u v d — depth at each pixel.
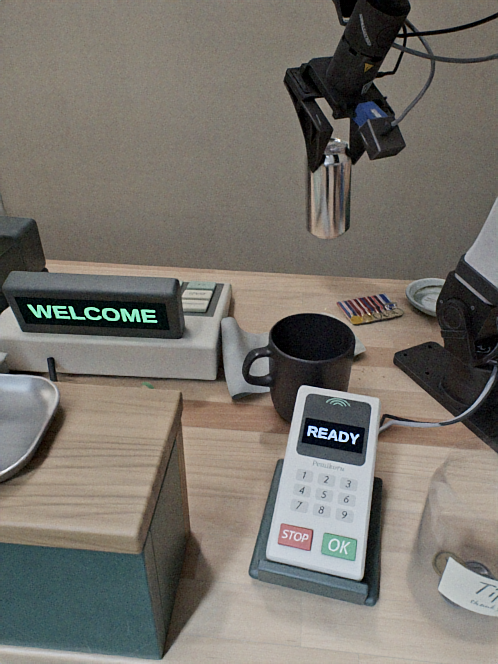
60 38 1.632
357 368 0.677
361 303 0.789
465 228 1.843
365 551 0.420
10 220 0.759
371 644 0.409
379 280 0.860
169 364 0.632
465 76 1.584
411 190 1.787
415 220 1.844
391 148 0.645
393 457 0.558
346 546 0.417
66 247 2.037
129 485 0.333
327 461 0.458
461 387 0.594
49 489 0.331
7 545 0.330
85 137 1.793
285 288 0.837
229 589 0.442
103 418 0.381
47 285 0.584
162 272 0.874
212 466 0.546
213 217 1.909
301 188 1.818
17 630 0.391
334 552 0.415
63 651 0.403
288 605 0.432
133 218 1.942
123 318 0.604
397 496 0.519
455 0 1.484
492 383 0.559
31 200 1.942
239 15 1.551
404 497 0.518
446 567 0.381
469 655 0.404
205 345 0.617
